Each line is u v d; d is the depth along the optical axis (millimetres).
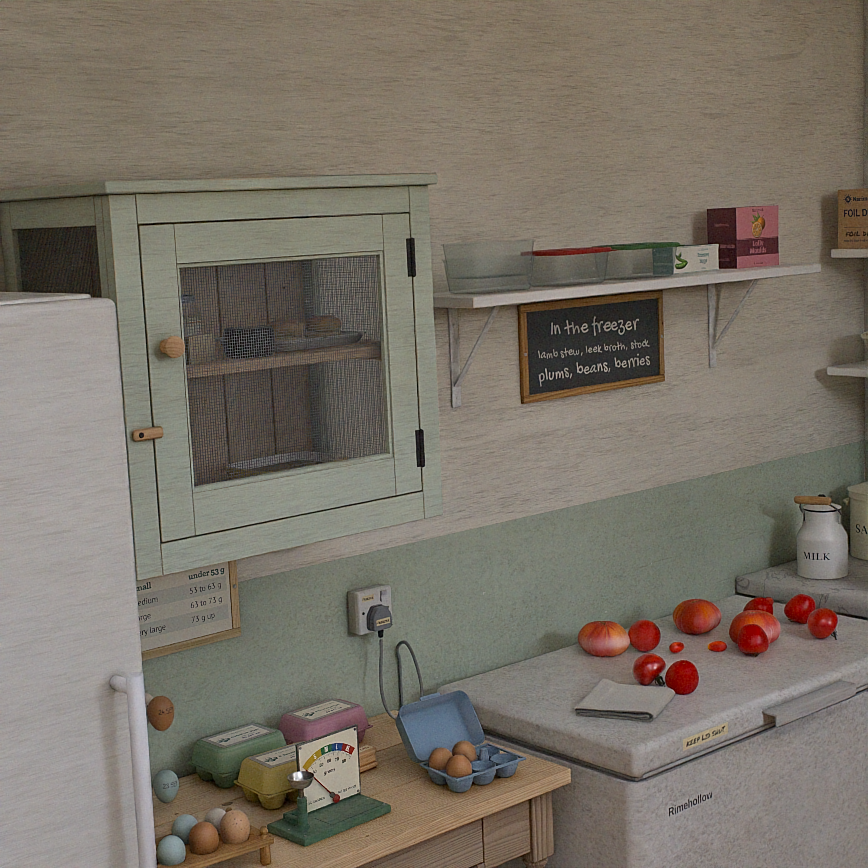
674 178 3631
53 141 2591
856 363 4046
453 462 3240
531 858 2791
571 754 2865
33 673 1898
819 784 3126
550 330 3387
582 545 3520
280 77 2880
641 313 3579
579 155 3416
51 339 1879
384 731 3037
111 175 2666
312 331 2541
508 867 3039
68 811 1945
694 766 2857
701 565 3807
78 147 2622
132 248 2297
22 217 2476
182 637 2823
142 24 2684
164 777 2628
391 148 3066
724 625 3495
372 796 2702
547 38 3324
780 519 4005
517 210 3305
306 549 3004
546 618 3460
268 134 2872
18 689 1887
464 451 3258
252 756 2714
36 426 1875
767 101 3836
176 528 2385
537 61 3310
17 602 1877
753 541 3937
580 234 3438
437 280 3172
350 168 3003
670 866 2833
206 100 2779
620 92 3487
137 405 2323
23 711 1893
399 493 2676
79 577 1929
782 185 3903
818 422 4083
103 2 2632
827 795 3148
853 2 4037
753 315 3867
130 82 2677
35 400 1872
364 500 2626
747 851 2984
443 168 3159
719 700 2977
